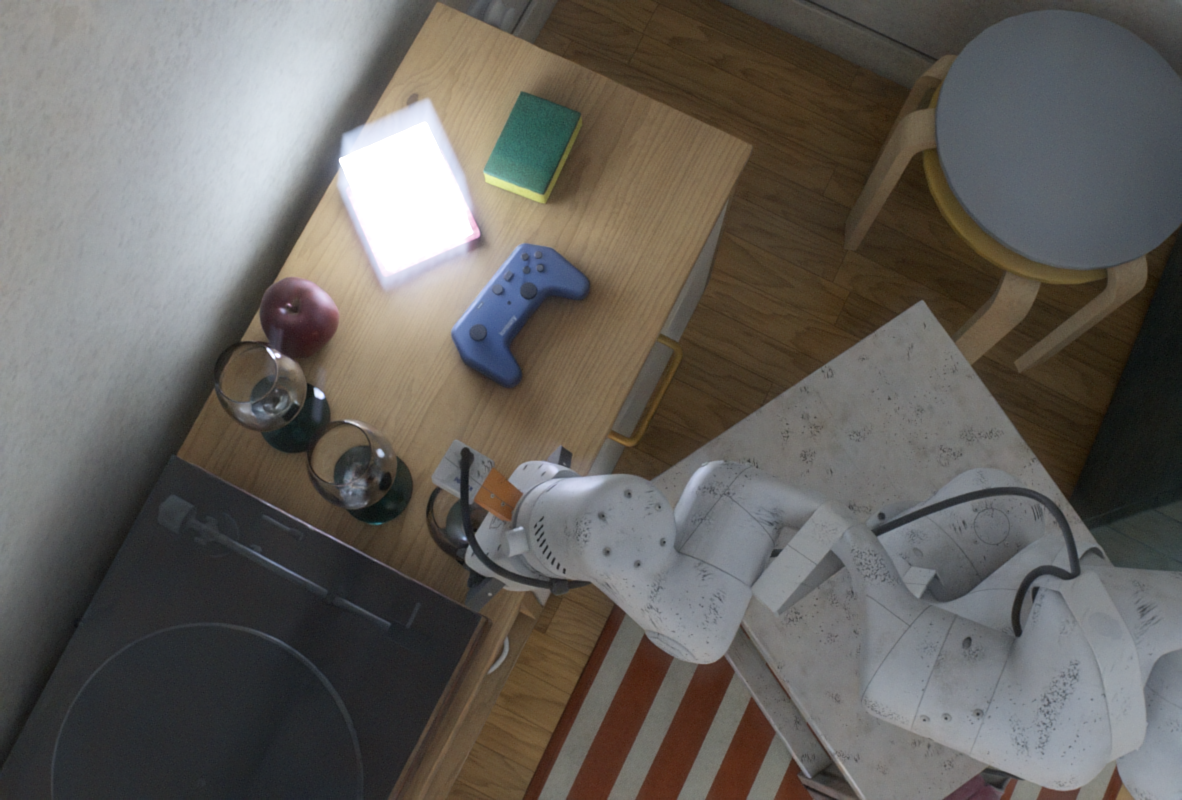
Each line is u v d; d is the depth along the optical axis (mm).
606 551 911
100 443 1356
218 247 1411
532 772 1936
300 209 1584
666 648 955
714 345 2062
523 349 1427
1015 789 1914
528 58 1496
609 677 1958
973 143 1587
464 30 1504
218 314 1497
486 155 1472
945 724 874
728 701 1948
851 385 1492
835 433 1481
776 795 1919
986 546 1141
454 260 1448
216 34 1185
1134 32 1734
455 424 1411
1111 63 1608
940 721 875
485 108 1484
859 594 927
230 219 1407
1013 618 950
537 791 1926
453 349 1428
